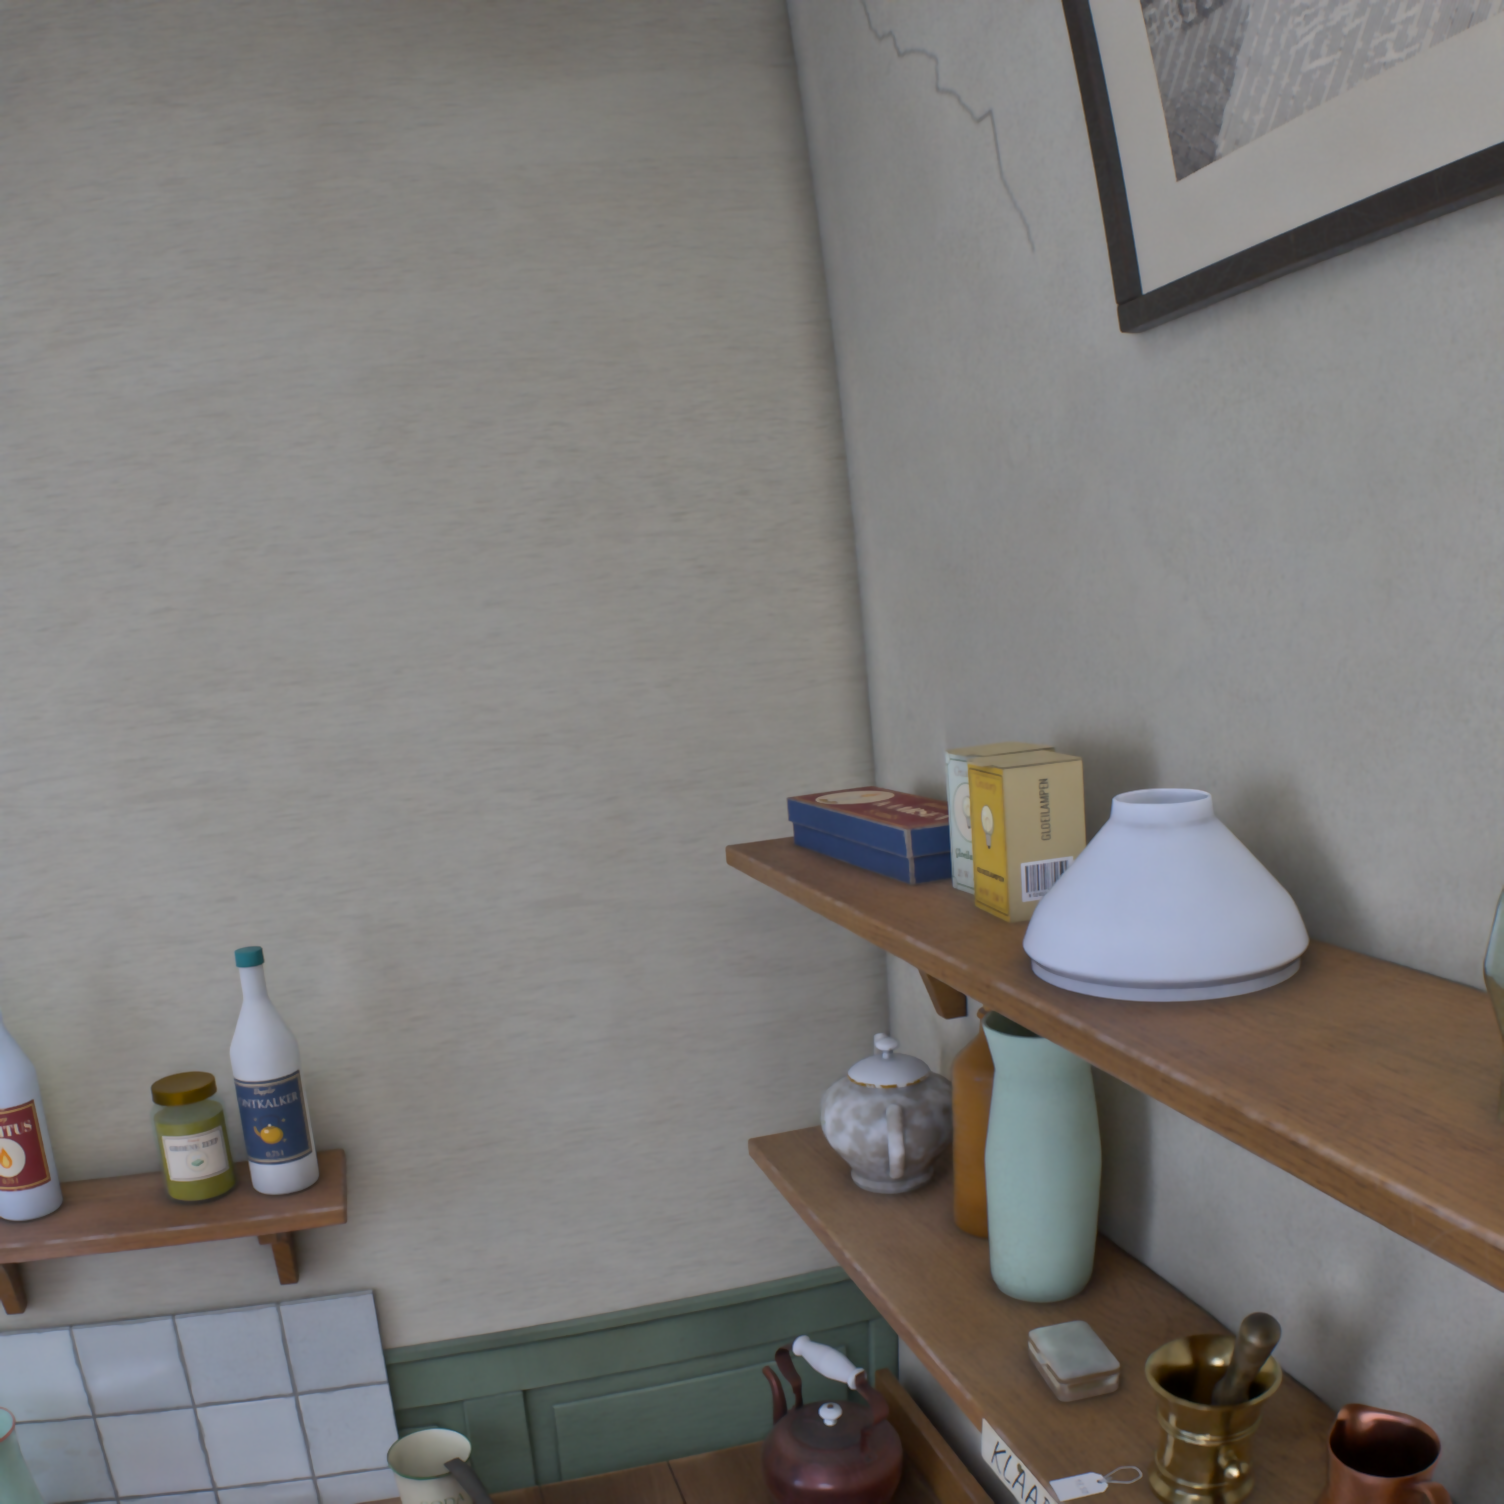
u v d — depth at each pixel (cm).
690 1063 154.1
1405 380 63.5
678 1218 156.4
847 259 138.2
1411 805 68.5
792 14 139.2
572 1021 151.0
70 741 137.9
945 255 115.9
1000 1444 82.9
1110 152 84.7
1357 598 71.0
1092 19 83.5
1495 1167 43.9
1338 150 63.3
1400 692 68.4
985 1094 109.9
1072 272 95.7
